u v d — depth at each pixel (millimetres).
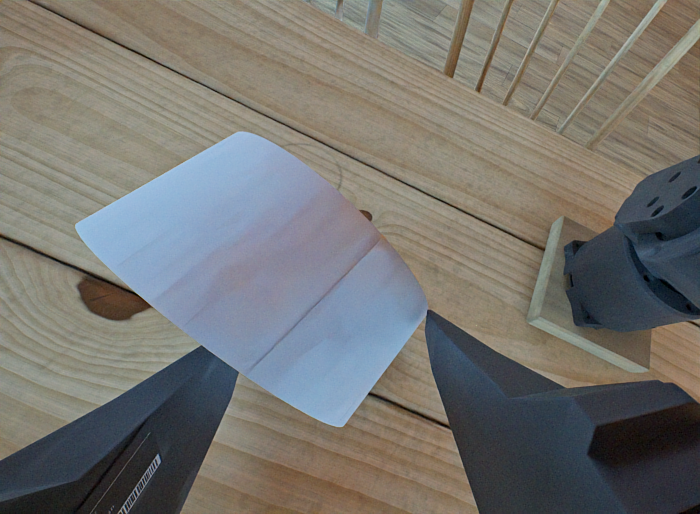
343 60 259
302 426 151
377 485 149
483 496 83
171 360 148
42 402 131
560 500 58
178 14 233
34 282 146
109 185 172
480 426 84
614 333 200
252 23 249
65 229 158
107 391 137
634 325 174
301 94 233
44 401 131
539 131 289
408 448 159
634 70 1871
